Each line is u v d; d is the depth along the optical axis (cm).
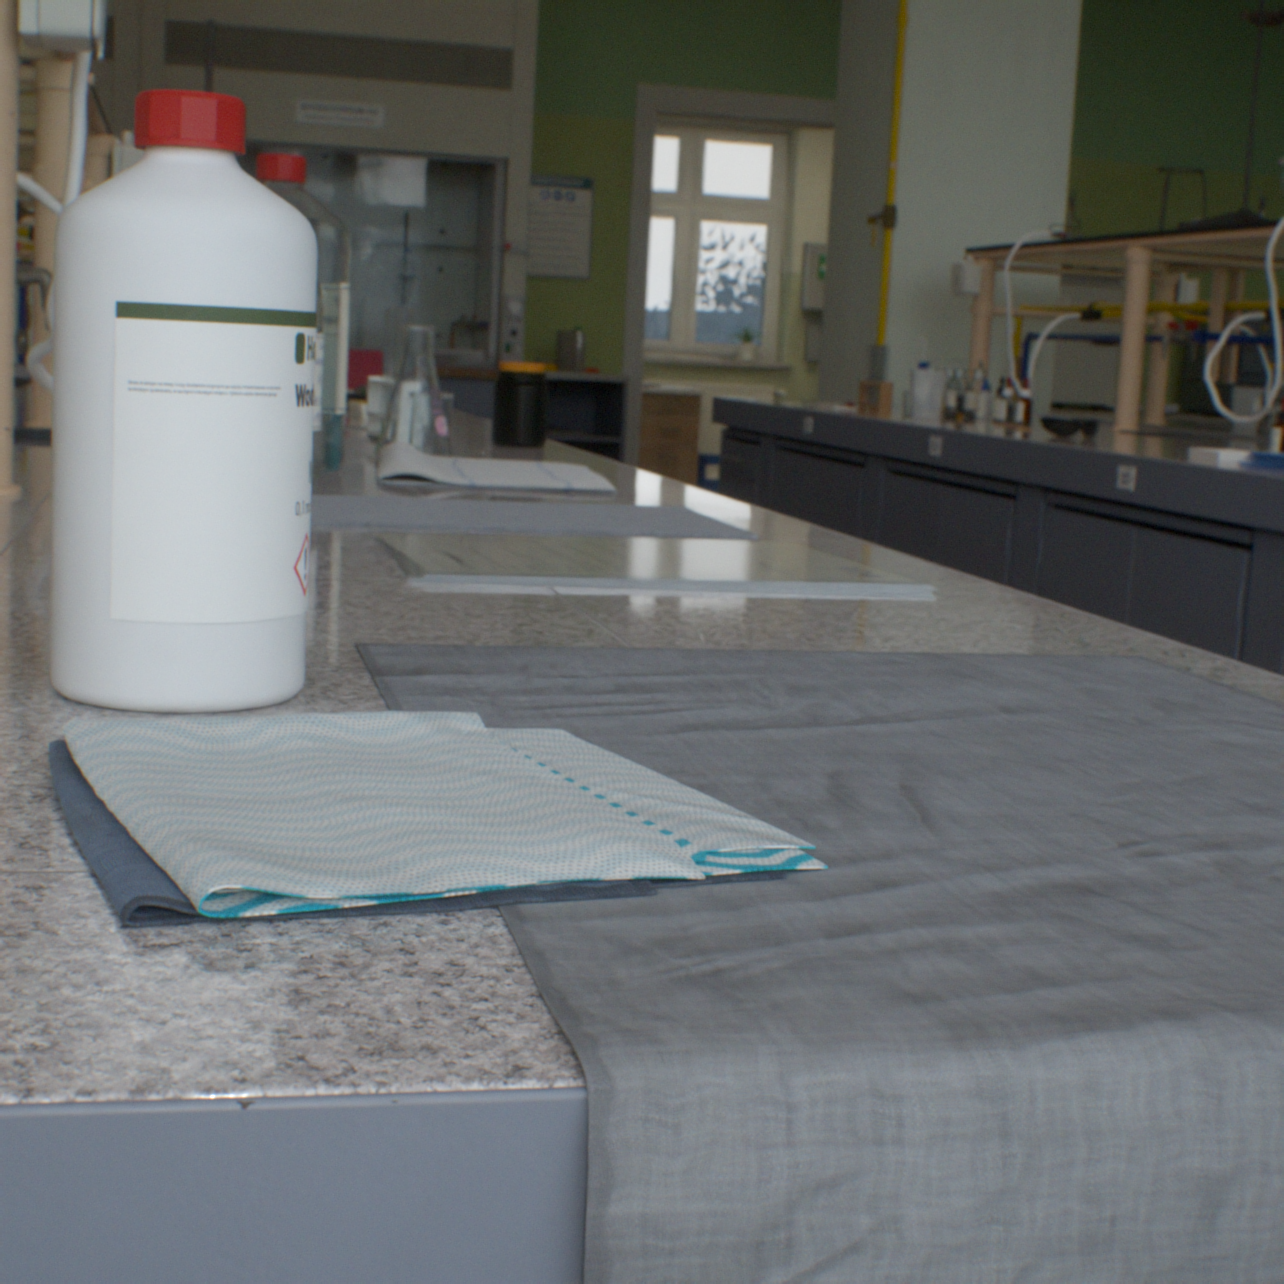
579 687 77.1
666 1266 35.9
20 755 60.2
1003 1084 37.5
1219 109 915.9
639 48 850.3
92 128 316.4
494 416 250.8
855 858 53.0
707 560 122.8
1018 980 43.0
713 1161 36.0
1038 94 615.3
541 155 848.0
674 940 44.7
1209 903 50.2
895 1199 36.8
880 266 616.7
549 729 65.8
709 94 859.1
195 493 66.5
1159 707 79.7
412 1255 35.5
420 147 756.0
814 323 1377.6
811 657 88.0
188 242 65.2
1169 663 92.8
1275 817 60.6
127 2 723.3
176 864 45.6
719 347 1391.2
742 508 171.5
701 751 66.1
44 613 89.4
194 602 67.1
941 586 119.7
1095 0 893.8
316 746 59.5
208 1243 34.6
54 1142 33.7
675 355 1387.1
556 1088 35.8
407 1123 35.1
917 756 67.2
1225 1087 38.5
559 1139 35.8
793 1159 36.3
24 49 230.7
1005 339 625.5
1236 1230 38.7
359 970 41.7
